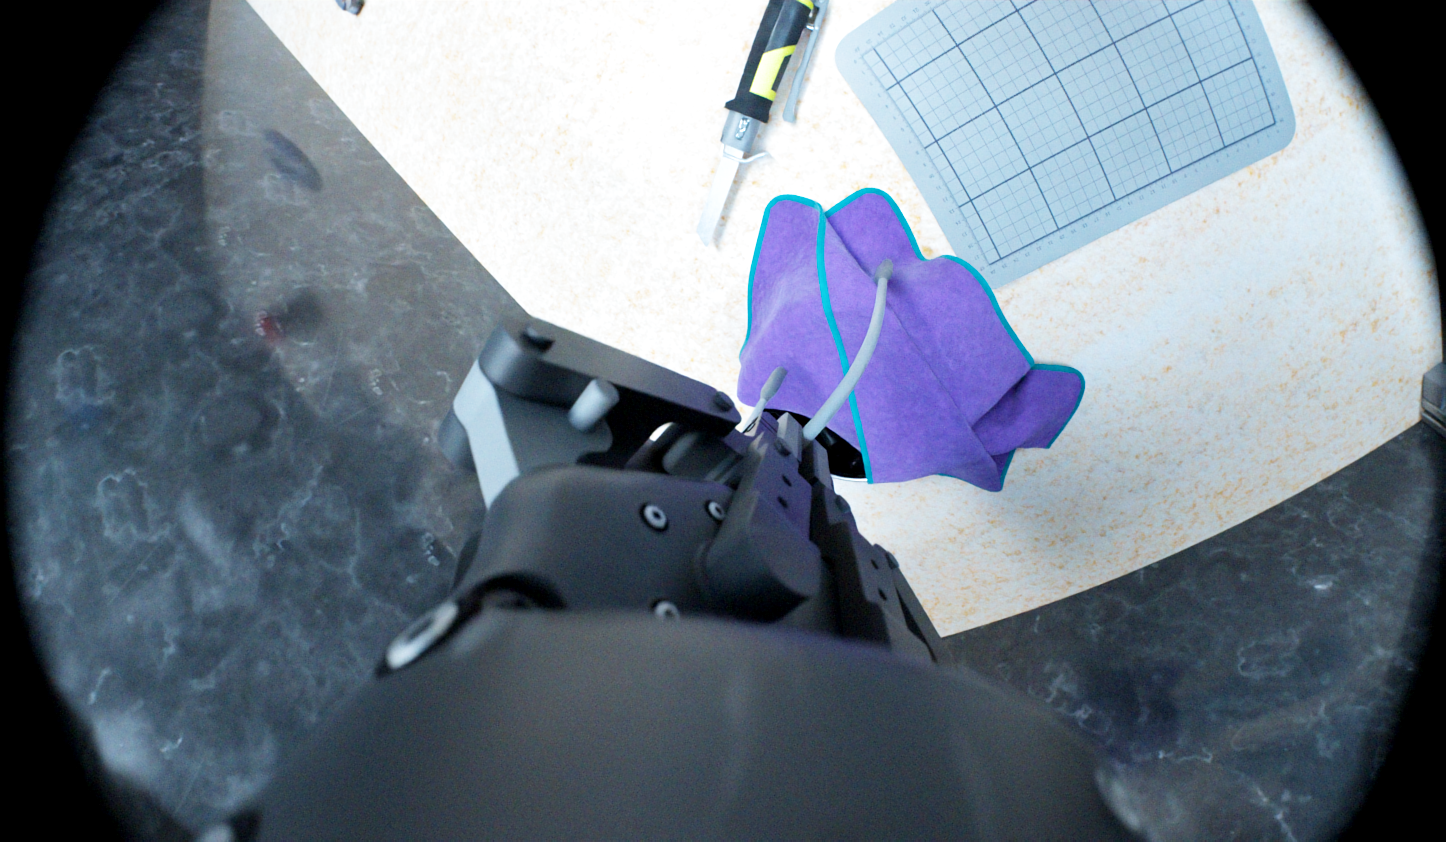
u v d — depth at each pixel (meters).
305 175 0.324
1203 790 0.197
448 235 0.435
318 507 0.249
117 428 0.155
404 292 0.369
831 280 0.286
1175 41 0.157
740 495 0.067
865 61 0.246
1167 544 0.358
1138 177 0.219
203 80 0.245
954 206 0.283
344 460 0.276
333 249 0.327
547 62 0.306
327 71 0.354
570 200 0.380
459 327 0.400
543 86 0.320
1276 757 0.166
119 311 0.167
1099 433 0.333
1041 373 0.316
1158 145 0.201
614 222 0.380
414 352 0.355
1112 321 0.282
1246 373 0.249
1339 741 0.132
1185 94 0.173
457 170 0.393
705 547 0.055
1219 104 0.165
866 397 0.325
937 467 0.327
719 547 0.052
